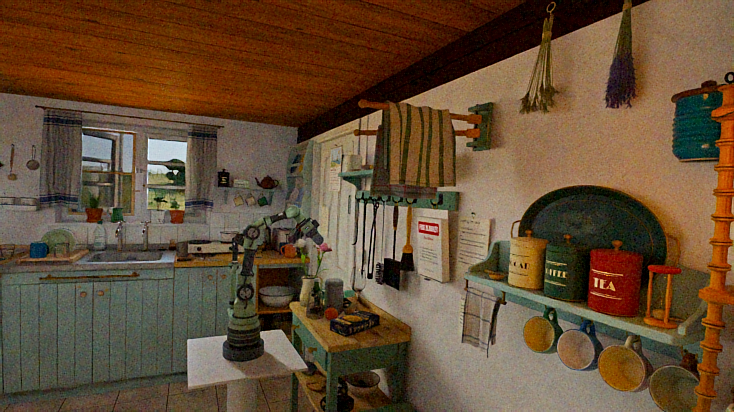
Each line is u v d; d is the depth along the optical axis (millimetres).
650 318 657
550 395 950
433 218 1330
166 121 2933
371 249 1920
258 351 1561
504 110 1126
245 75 1913
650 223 739
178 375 2571
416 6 1147
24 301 2147
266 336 1801
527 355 1020
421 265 1411
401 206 1630
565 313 906
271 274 3325
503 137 1127
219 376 1388
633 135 789
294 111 2717
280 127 3313
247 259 1576
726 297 501
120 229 2666
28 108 2566
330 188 2582
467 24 1249
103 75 2016
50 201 2625
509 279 923
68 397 2308
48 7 1244
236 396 1545
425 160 1110
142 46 1570
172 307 2483
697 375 594
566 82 938
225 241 2930
